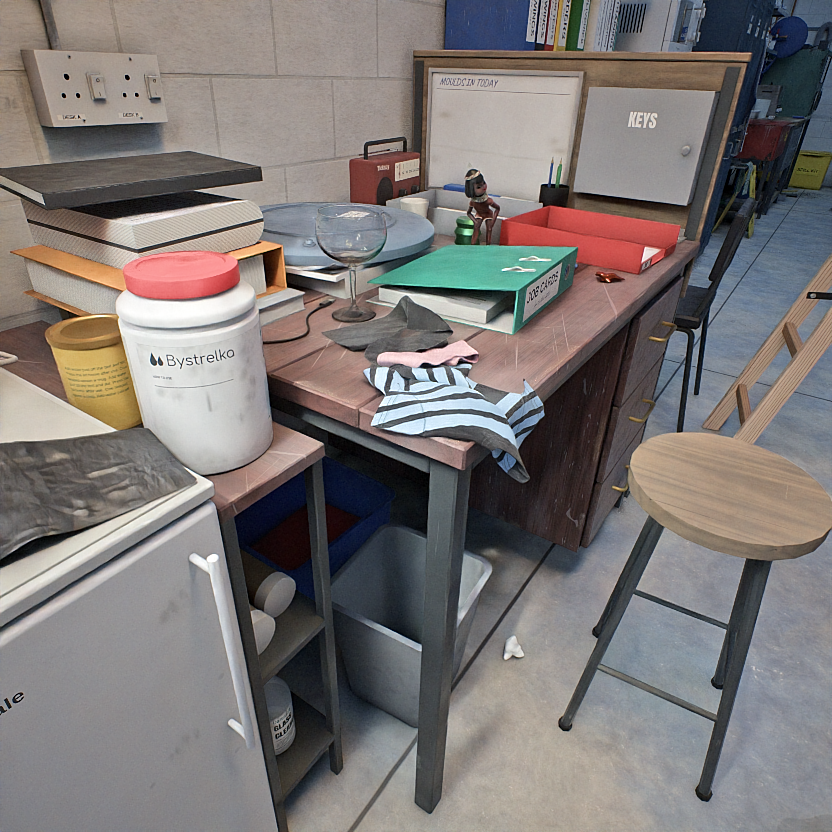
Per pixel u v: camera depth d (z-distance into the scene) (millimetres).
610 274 1188
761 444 2294
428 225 1257
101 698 587
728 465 1045
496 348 893
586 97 1551
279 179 1523
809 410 2544
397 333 902
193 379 643
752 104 4240
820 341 1766
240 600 744
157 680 645
